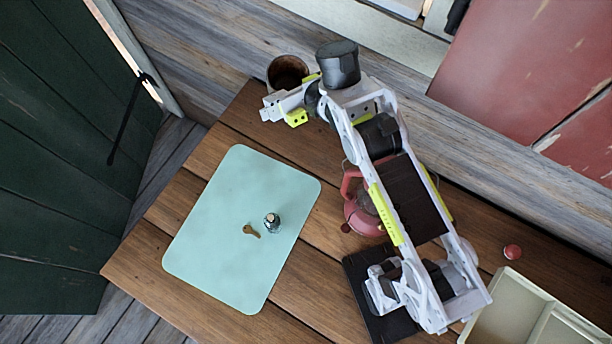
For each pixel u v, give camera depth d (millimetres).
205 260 923
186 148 1842
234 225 953
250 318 879
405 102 832
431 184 494
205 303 891
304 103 663
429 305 500
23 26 1014
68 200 1291
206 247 934
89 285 1483
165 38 1252
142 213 1728
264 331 869
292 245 935
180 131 1875
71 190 1299
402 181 496
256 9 848
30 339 1543
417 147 964
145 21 1230
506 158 803
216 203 974
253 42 962
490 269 916
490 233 946
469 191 1000
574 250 932
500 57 449
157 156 1827
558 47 398
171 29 1161
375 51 743
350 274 903
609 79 396
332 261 924
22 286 1144
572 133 483
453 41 469
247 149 1027
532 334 795
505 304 826
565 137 495
